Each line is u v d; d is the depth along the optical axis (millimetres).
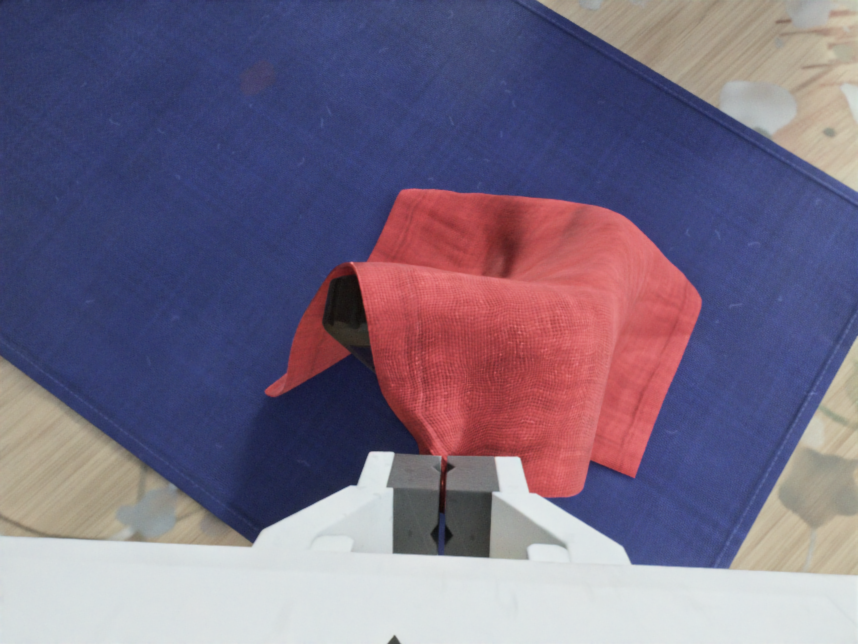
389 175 257
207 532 232
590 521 231
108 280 248
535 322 111
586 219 203
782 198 257
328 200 255
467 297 112
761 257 252
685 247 252
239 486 233
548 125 262
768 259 251
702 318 247
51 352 242
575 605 55
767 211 255
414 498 96
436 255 245
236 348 243
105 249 250
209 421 238
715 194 257
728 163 259
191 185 256
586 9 276
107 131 260
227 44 268
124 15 271
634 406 238
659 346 240
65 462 237
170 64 266
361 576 58
